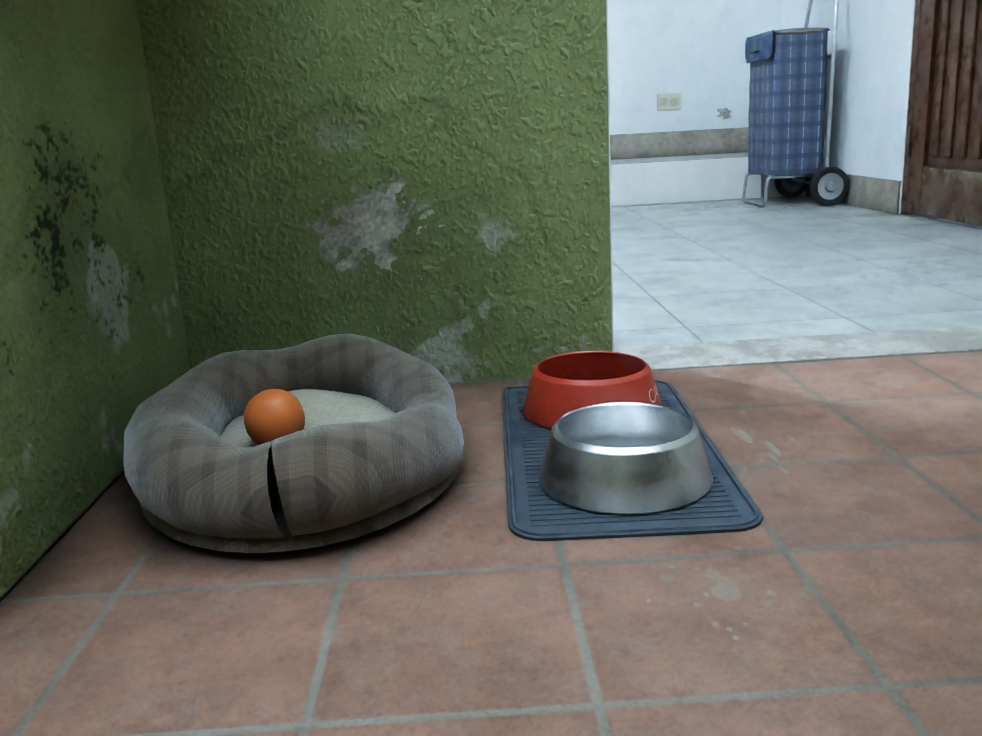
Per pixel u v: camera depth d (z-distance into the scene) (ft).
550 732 1.907
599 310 4.447
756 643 2.183
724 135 13.831
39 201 2.948
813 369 4.407
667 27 13.412
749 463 3.288
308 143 4.186
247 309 4.383
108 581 2.668
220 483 2.658
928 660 2.081
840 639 2.181
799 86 11.136
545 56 4.121
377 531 2.901
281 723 1.984
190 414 3.205
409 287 4.382
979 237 8.196
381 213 4.281
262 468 2.642
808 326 5.264
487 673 2.123
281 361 3.899
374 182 4.243
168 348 4.123
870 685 2.003
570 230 4.337
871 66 10.596
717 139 13.843
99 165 3.458
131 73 3.861
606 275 4.401
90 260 3.318
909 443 3.395
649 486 2.877
